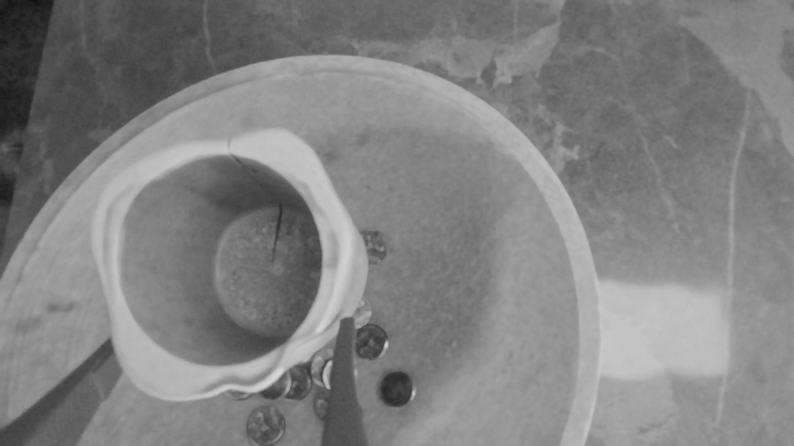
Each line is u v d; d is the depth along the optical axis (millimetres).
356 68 308
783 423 354
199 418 329
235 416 335
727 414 356
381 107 318
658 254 379
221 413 334
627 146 396
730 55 412
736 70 409
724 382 360
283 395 336
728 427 354
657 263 378
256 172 168
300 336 140
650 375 361
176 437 320
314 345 191
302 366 343
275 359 139
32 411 121
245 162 155
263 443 325
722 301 372
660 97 404
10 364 279
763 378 360
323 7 422
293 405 343
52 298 296
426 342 338
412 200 340
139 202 147
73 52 415
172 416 324
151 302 155
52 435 120
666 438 353
